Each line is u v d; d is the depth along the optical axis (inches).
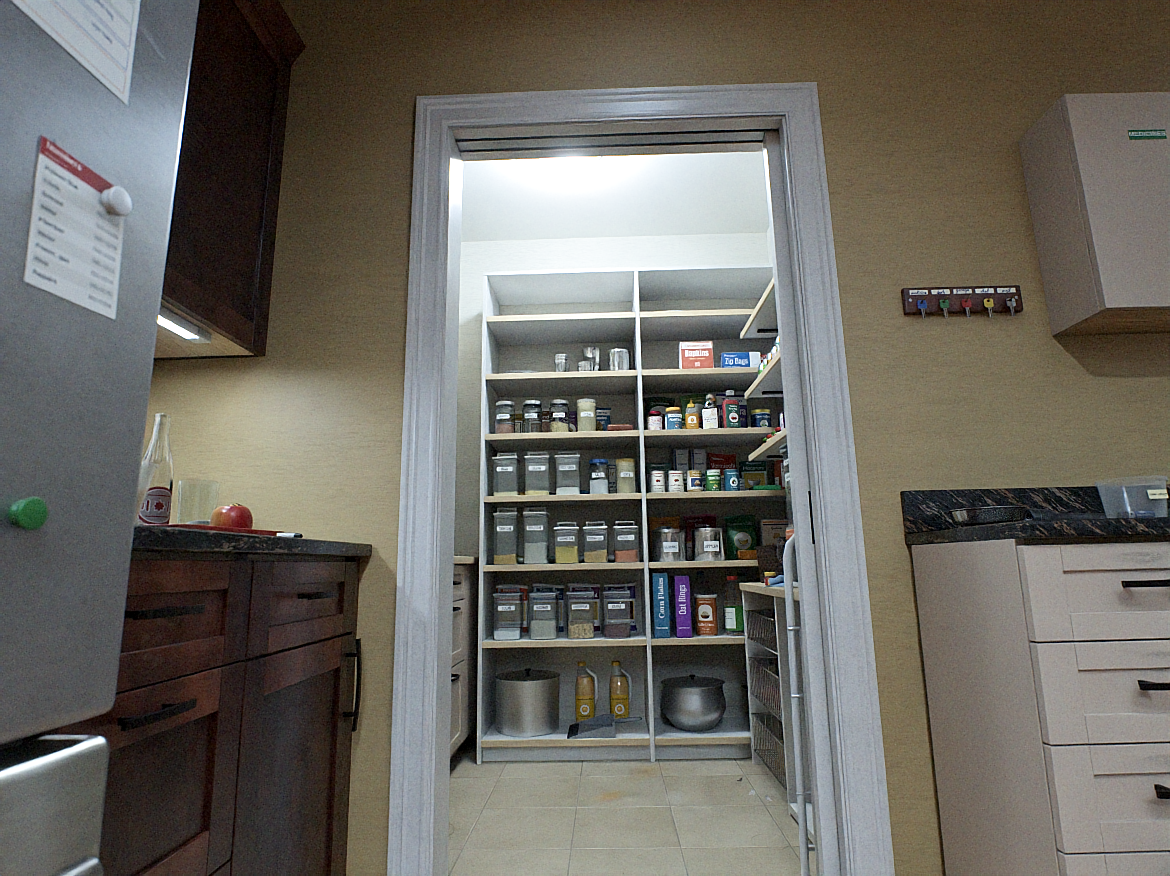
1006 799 44.39
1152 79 67.79
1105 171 58.14
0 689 17.39
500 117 68.32
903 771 55.41
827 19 70.26
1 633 17.48
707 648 125.42
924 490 59.26
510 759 110.30
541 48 70.53
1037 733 41.03
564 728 116.25
